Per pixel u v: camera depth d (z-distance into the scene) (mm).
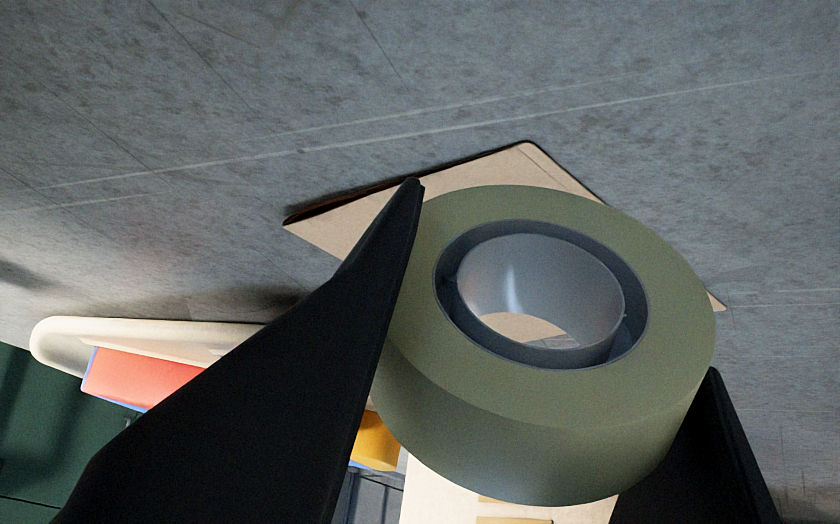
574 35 181
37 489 2868
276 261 325
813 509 599
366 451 439
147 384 429
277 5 186
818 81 184
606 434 118
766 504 125
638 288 140
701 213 243
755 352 337
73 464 2971
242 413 81
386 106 216
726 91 191
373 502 4424
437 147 230
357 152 239
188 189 278
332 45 196
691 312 135
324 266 322
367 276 107
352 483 3770
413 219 123
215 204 285
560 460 120
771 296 287
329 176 255
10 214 320
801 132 201
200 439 76
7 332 482
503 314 329
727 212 240
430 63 197
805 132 201
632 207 245
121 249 337
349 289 103
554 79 196
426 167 241
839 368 340
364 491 4497
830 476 504
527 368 123
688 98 195
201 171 265
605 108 203
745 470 128
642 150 218
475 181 241
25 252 356
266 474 78
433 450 128
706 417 139
